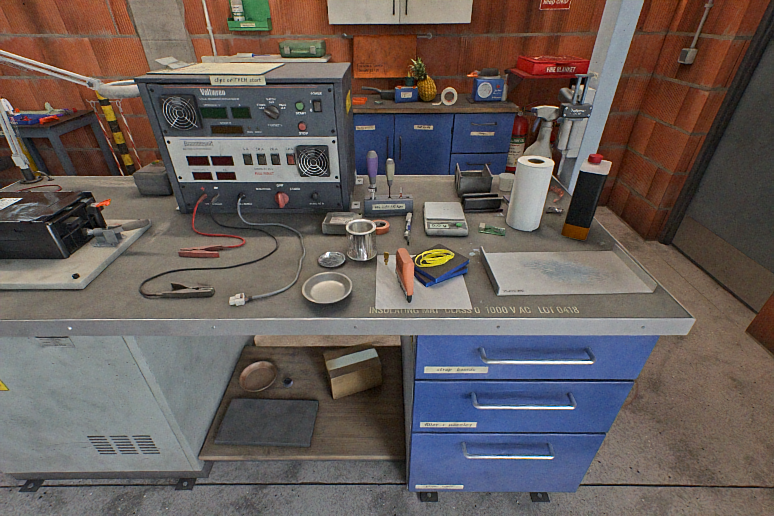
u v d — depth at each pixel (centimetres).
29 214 91.0
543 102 272.7
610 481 135.5
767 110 199.7
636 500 130.4
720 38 210.5
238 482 135.8
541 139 130.7
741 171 213.8
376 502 130.0
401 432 133.8
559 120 116.6
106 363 100.8
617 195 301.6
